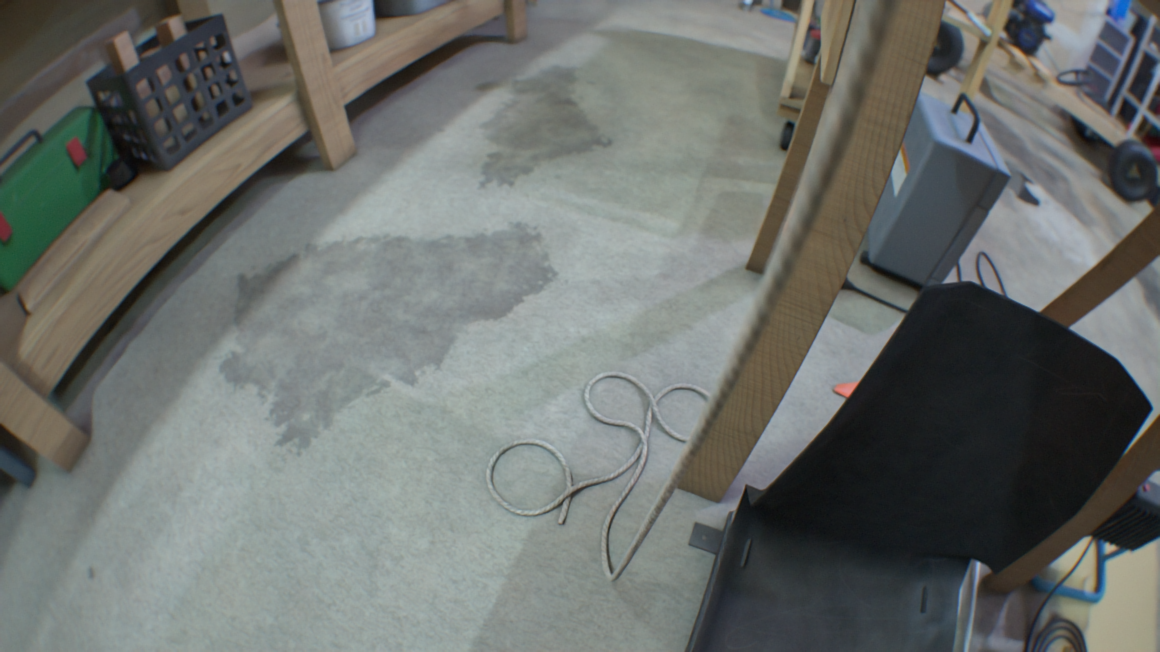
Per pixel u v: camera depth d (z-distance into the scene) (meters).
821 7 2.017
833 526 0.508
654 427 0.673
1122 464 0.309
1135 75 1.382
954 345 0.299
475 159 1.068
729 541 0.490
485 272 0.847
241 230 0.937
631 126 1.170
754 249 0.806
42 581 0.425
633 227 0.925
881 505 0.451
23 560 0.433
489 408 0.687
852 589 0.495
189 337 0.753
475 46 1.554
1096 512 0.347
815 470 0.443
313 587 0.520
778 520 0.533
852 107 0.086
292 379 0.707
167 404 0.665
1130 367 0.735
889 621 0.461
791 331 0.420
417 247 0.887
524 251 0.880
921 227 0.739
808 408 0.691
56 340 0.525
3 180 0.473
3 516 0.467
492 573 0.549
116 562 0.487
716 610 0.454
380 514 0.587
